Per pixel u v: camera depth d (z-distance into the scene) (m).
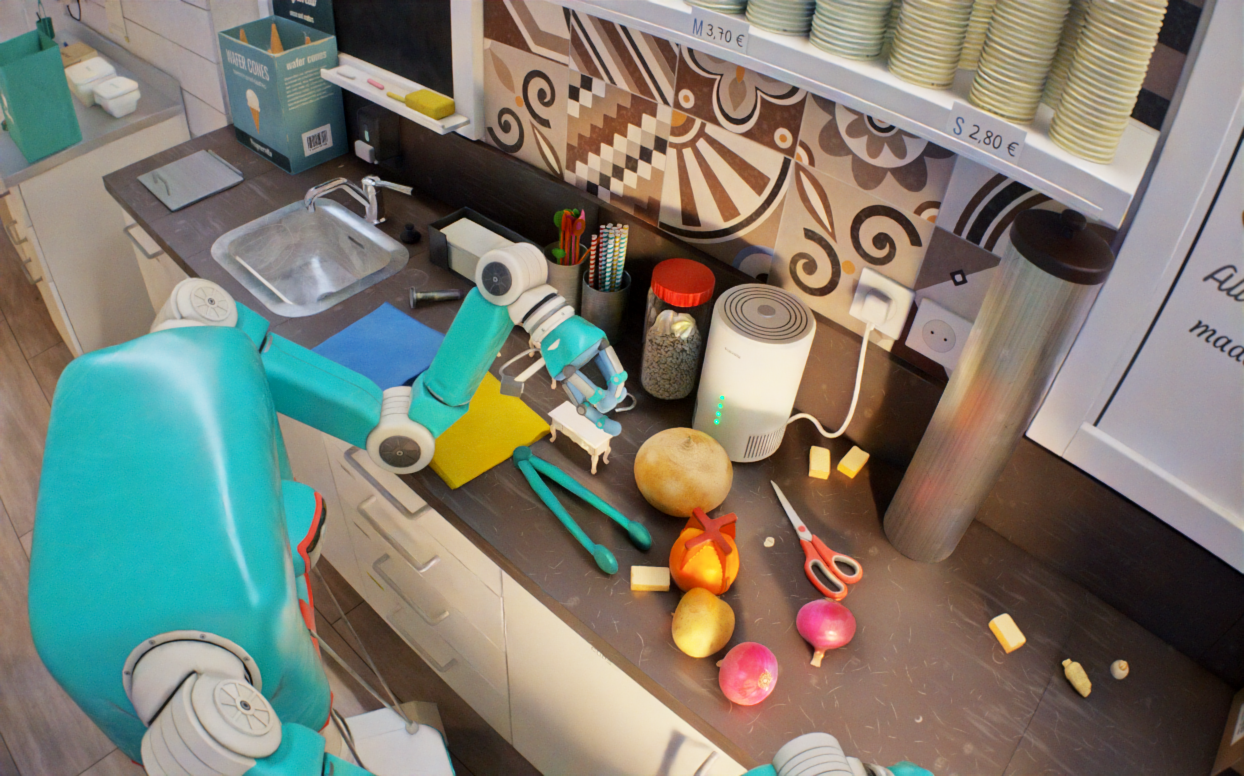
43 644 0.552
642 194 1.315
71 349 2.407
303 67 1.649
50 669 0.560
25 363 2.570
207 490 0.670
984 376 0.850
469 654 1.468
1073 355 0.884
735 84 1.081
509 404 1.230
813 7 0.759
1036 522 1.038
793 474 1.173
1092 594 1.013
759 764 0.842
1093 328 0.849
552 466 1.130
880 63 0.731
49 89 1.820
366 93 1.575
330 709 0.789
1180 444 0.832
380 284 1.472
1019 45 0.606
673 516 1.105
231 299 0.958
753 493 1.142
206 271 1.482
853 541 1.083
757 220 1.175
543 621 1.125
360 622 1.944
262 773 0.536
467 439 1.185
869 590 1.022
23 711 1.621
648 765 1.135
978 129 0.647
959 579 1.036
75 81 2.068
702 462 1.049
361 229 1.608
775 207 1.140
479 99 1.469
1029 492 1.026
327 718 0.778
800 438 1.230
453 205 1.686
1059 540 1.020
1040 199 0.851
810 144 1.046
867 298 1.066
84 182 2.030
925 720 0.878
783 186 1.112
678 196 1.262
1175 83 0.668
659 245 1.319
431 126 1.471
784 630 0.974
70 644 0.557
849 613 0.926
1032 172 0.631
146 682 0.560
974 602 1.007
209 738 0.522
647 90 1.196
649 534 1.034
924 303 1.030
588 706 1.176
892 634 0.971
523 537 1.065
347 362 1.286
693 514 0.979
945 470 0.948
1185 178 0.688
